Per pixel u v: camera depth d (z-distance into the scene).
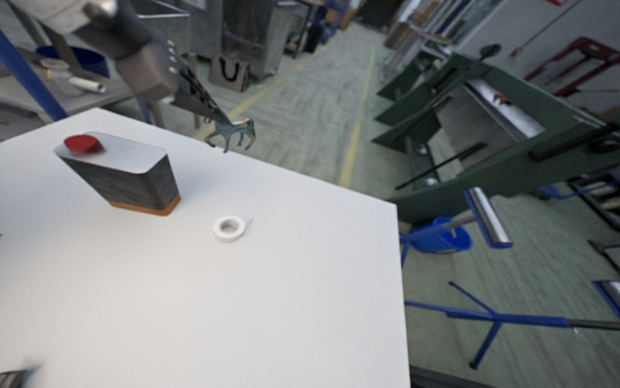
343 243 0.493
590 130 0.735
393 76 4.425
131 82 0.175
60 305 0.288
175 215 0.421
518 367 1.080
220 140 1.610
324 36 4.935
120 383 0.257
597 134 0.687
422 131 2.067
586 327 0.694
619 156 0.789
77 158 0.257
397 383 0.338
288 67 3.203
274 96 2.391
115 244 0.356
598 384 1.143
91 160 0.261
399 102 2.481
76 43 1.953
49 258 0.319
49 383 0.242
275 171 0.593
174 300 0.328
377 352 0.360
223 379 0.285
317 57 4.088
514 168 0.939
